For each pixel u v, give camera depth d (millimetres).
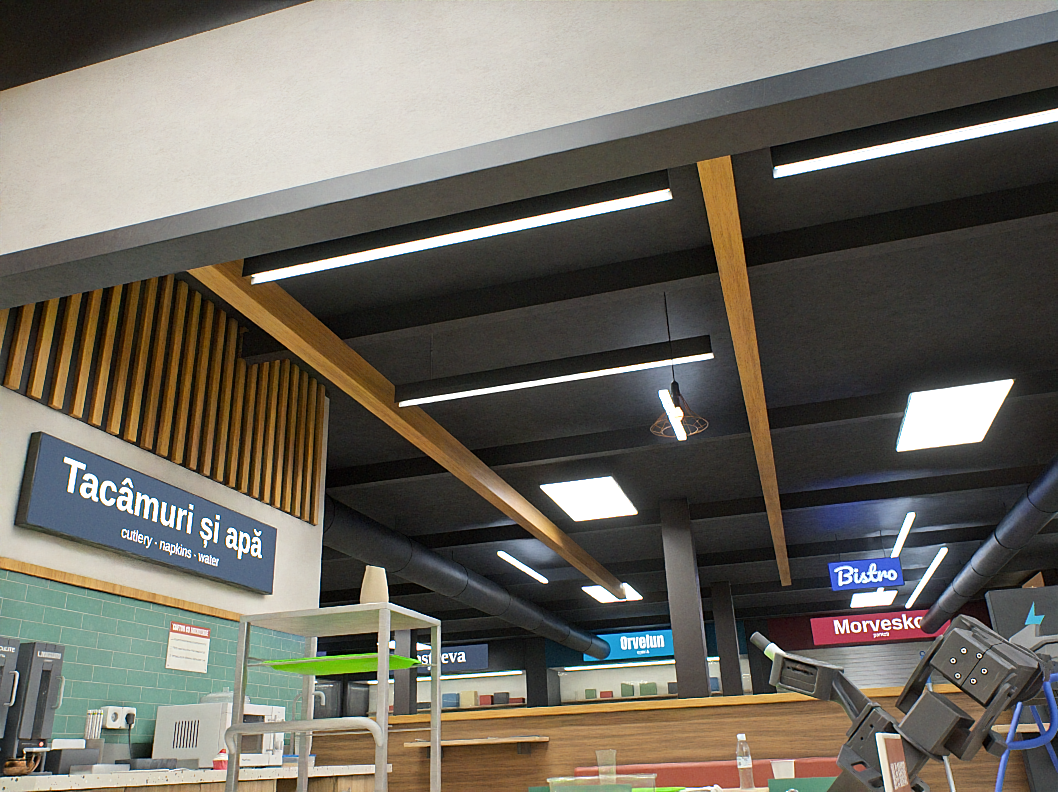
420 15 2689
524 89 2464
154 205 2734
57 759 3075
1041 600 4094
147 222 2701
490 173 2411
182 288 4500
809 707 4328
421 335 5218
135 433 4010
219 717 3740
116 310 4007
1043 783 3845
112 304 3987
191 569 4223
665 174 3255
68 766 3099
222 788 3354
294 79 2752
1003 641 664
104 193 2821
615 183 3305
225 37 2920
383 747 2353
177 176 2750
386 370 5659
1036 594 4109
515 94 2467
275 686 4830
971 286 4922
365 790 4405
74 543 3617
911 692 656
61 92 3073
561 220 3395
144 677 3881
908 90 2170
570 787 3072
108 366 3905
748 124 2264
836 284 4841
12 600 3281
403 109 2571
